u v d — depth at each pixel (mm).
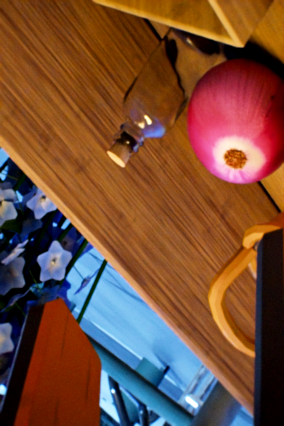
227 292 859
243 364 900
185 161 785
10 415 173
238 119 608
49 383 181
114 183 745
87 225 739
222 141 615
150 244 786
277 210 874
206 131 620
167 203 785
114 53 712
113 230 757
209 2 566
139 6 603
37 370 180
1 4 643
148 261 789
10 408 175
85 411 193
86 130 715
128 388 1961
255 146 612
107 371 2017
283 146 622
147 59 733
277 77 623
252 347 681
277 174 803
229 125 610
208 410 1097
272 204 866
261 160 619
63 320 194
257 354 158
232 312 871
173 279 813
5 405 176
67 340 193
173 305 821
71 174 717
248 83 610
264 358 155
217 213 825
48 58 677
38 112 684
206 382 2661
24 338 189
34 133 687
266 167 626
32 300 917
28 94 675
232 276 621
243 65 620
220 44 668
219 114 611
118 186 748
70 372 191
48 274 875
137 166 755
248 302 881
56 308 192
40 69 676
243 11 529
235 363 892
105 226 751
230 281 622
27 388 177
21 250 851
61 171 711
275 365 153
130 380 1956
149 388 1918
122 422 2490
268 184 841
